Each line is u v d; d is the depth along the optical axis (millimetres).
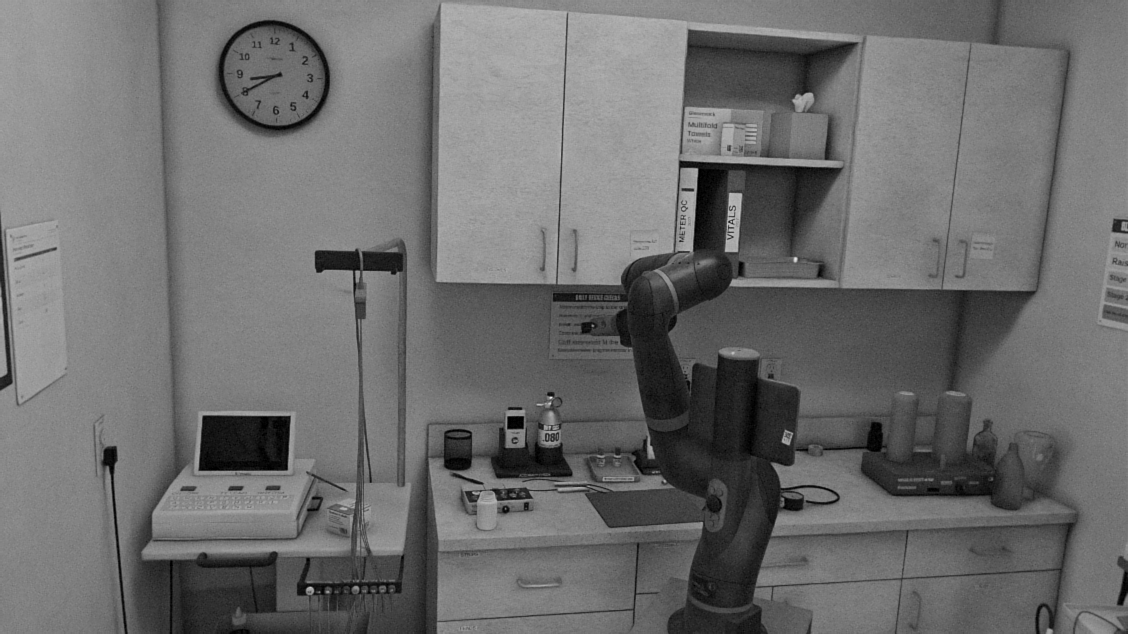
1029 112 2453
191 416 2486
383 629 2715
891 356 2885
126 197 2011
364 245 2492
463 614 2135
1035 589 2456
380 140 2448
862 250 2431
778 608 1965
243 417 2303
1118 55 2283
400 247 2339
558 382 2678
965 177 2451
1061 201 2474
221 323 2455
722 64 2586
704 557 1782
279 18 2340
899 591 2369
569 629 2198
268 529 2109
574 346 2663
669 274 1790
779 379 2816
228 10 2313
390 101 2434
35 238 1486
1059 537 2439
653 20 2204
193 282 2421
